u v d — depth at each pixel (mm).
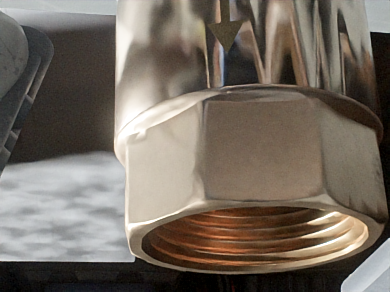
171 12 84
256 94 78
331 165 77
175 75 81
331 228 95
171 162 79
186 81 80
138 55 86
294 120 78
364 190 81
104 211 674
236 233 102
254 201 74
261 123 78
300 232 100
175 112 81
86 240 757
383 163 2534
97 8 165
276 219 102
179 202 77
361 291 75
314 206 76
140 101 83
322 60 81
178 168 78
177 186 78
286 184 75
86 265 2054
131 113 84
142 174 82
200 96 79
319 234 97
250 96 78
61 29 395
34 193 625
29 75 56
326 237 97
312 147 77
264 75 78
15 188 613
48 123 501
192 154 77
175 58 81
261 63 79
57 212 673
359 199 79
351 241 92
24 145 533
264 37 80
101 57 423
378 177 84
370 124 86
